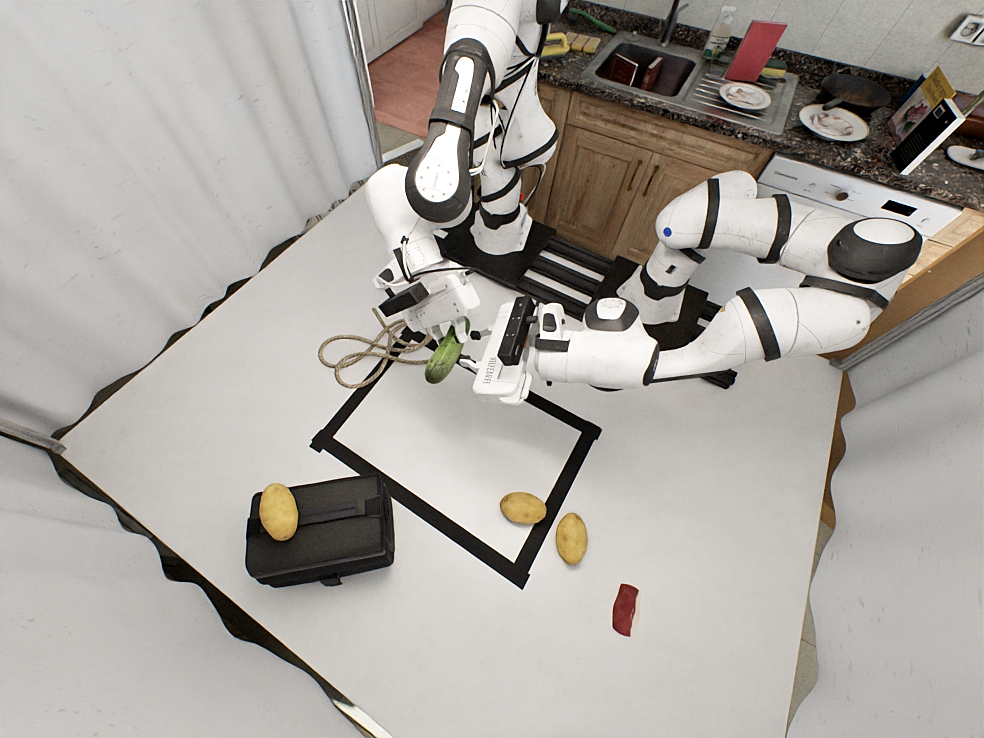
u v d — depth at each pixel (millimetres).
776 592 850
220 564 853
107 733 375
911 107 1391
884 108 1536
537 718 739
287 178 1239
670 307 1094
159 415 1018
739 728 738
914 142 1300
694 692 763
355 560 748
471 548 879
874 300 591
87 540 705
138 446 977
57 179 772
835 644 764
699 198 817
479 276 1276
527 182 2077
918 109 1360
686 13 1730
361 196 1456
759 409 1064
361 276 1265
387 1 3324
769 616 828
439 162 574
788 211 736
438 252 709
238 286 2186
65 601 522
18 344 858
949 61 1479
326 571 755
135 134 848
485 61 575
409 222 676
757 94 1546
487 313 1203
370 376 1087
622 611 821
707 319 1200
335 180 1378
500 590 841
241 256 1187
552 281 1272
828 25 1557
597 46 1742
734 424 1040
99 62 747
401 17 3531
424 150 579
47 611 489
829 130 1441
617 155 1747
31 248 790
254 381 1072
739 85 1569
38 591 500
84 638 502
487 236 1223
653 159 1686
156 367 1087
